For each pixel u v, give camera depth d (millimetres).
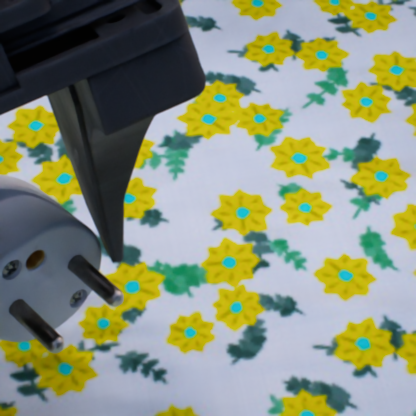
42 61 209
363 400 345
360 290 369
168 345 358
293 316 364
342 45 436
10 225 306
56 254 309
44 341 298
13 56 212
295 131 411
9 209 311
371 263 375
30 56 221
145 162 404
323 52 434
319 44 437
